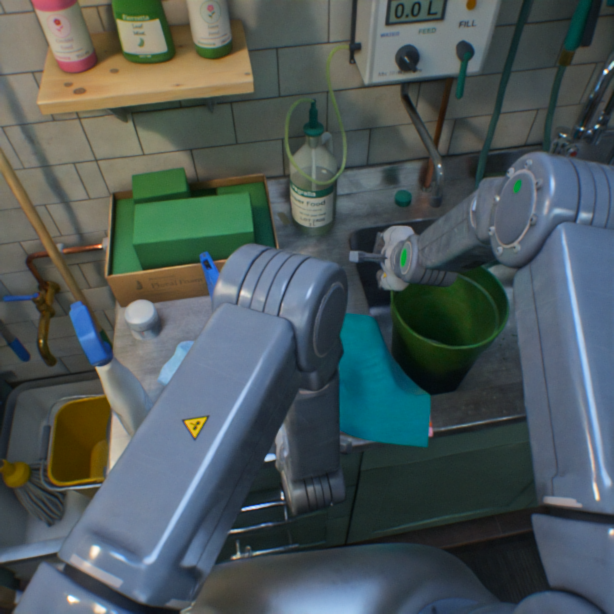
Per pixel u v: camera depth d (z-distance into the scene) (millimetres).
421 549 536
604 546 300
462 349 1044
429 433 930
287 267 419
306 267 417
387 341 1406
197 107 1057
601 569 299
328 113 1122
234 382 372
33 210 1084
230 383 372
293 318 401
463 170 1305
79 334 718
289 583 498
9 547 1421
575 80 1167
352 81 1073
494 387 988
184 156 1143
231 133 1119
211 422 355
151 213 1029
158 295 1088
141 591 297
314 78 1053
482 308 1210
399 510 1392
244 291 418
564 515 334
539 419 377
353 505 1260
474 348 1059
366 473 1071
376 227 1240
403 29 896
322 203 1139
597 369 343
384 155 1239
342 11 958
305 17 955
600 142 1312
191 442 348
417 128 980
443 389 1243
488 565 1629
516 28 979
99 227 1260
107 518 325
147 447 350
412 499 1326
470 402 970
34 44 910
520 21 968
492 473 1267
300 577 503
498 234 455
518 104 1191
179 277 1056
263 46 983
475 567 1626
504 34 1050
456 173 1309
